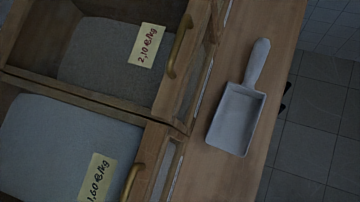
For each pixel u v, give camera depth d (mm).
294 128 1369
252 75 534
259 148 550
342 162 1295
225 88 538
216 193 546
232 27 620
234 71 596
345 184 1272
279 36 595
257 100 567
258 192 1333
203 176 558
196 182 558
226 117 574
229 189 543
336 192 1272
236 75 593
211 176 555
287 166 1335
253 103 570
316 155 1323
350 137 1313
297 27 592
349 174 1279
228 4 580
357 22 1091
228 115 575
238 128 565
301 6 601
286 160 1342
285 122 1384
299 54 1448
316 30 1236
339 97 1363
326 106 1365
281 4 611
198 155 569
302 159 1330
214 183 551
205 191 551
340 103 1356
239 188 540
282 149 1357
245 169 546
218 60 608
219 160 559
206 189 551
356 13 1042
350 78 1374
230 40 614
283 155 1350
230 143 561
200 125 583
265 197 1322
